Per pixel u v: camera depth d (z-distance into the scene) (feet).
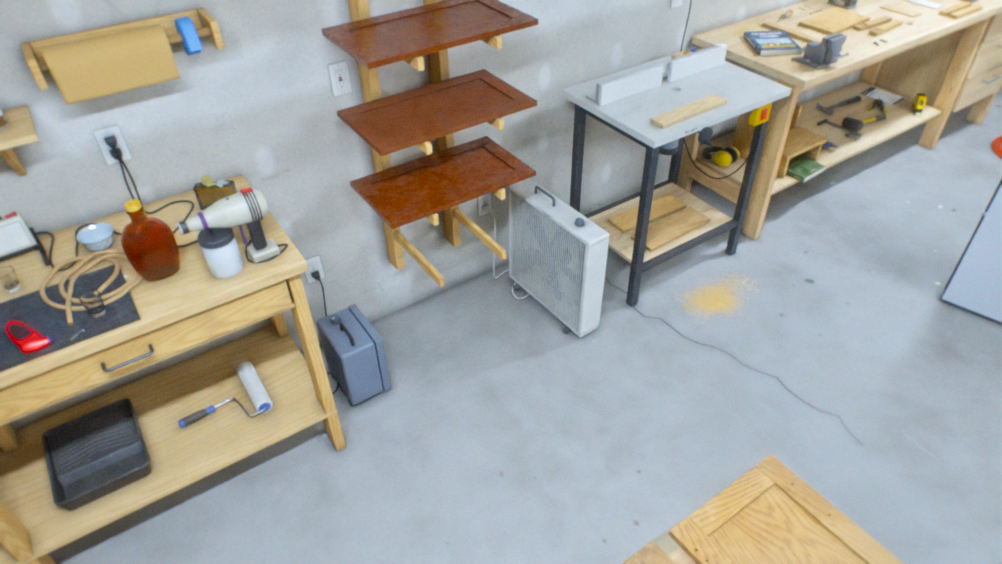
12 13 5.848
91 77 5.996
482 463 8.211
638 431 8.535
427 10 7.443
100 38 5.999
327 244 8.967
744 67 12.017
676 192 11.475
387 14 7.366
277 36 7.201
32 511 7.012
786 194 12.608
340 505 7.807
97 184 6.964
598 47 9.833
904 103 13.584
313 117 7.914
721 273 10.884
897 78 13.915
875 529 7.469
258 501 7.865
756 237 11.514
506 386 9.140
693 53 9.703
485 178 8.269
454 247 10.315
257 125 7.587
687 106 8.901
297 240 8.673
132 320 5.890
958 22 11.061
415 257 8.767
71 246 6.757
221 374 8.429
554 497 7.840
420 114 7.586
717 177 11.699
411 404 8.930
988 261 9.549
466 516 7.674
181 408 8.025
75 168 6.769
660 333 9.864
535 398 8.972
